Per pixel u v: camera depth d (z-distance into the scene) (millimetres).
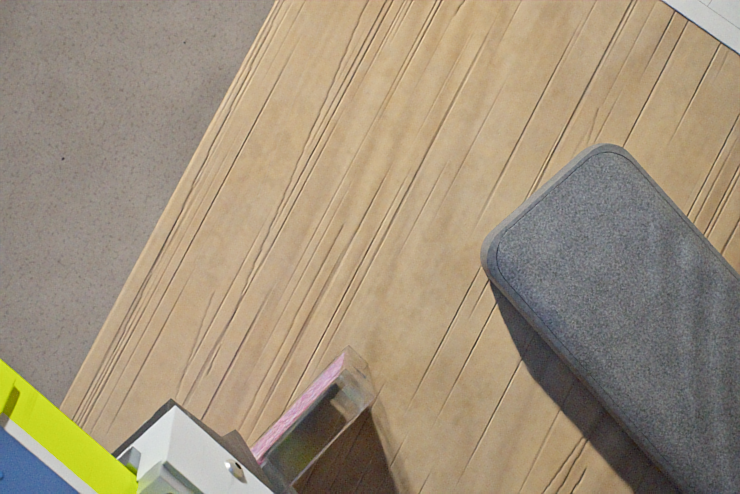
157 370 522
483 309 523
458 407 522
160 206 1427
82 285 1423
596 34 529
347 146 526
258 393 522
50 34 1436
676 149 526
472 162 526
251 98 527
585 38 529
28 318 1421
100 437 521
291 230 525
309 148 526
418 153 526
